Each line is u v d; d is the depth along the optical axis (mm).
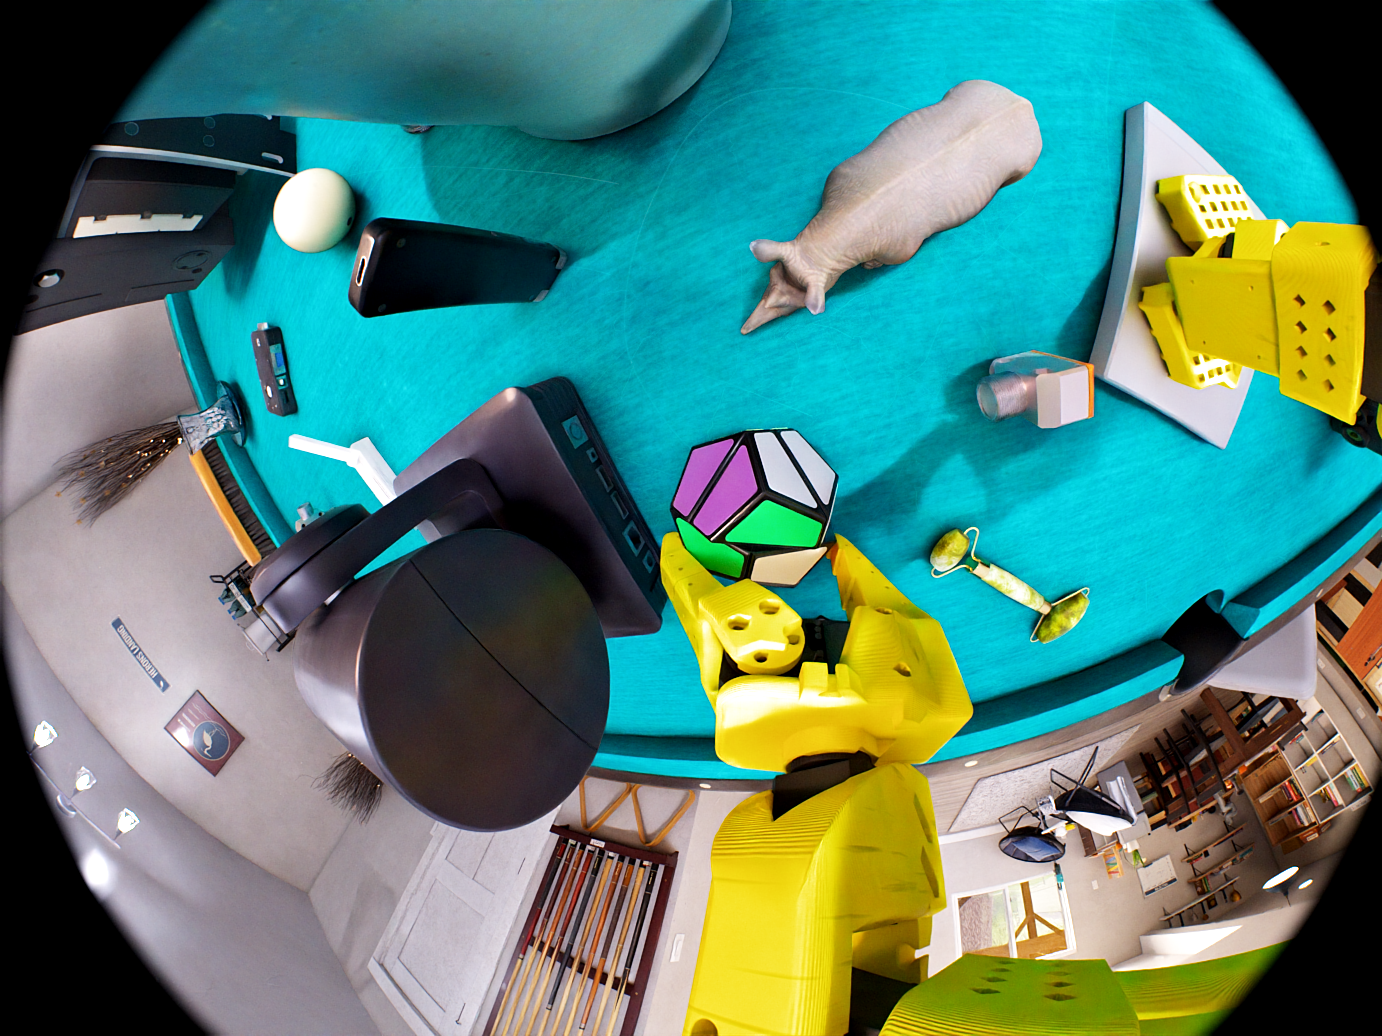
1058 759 1686
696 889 992
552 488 150
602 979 613
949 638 213
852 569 124
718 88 84
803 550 128
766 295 112
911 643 79
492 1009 458
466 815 55
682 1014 578
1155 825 1160
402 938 692
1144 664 163
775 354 145
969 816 2519
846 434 158
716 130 96
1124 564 152
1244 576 114
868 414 151
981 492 156
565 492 151
